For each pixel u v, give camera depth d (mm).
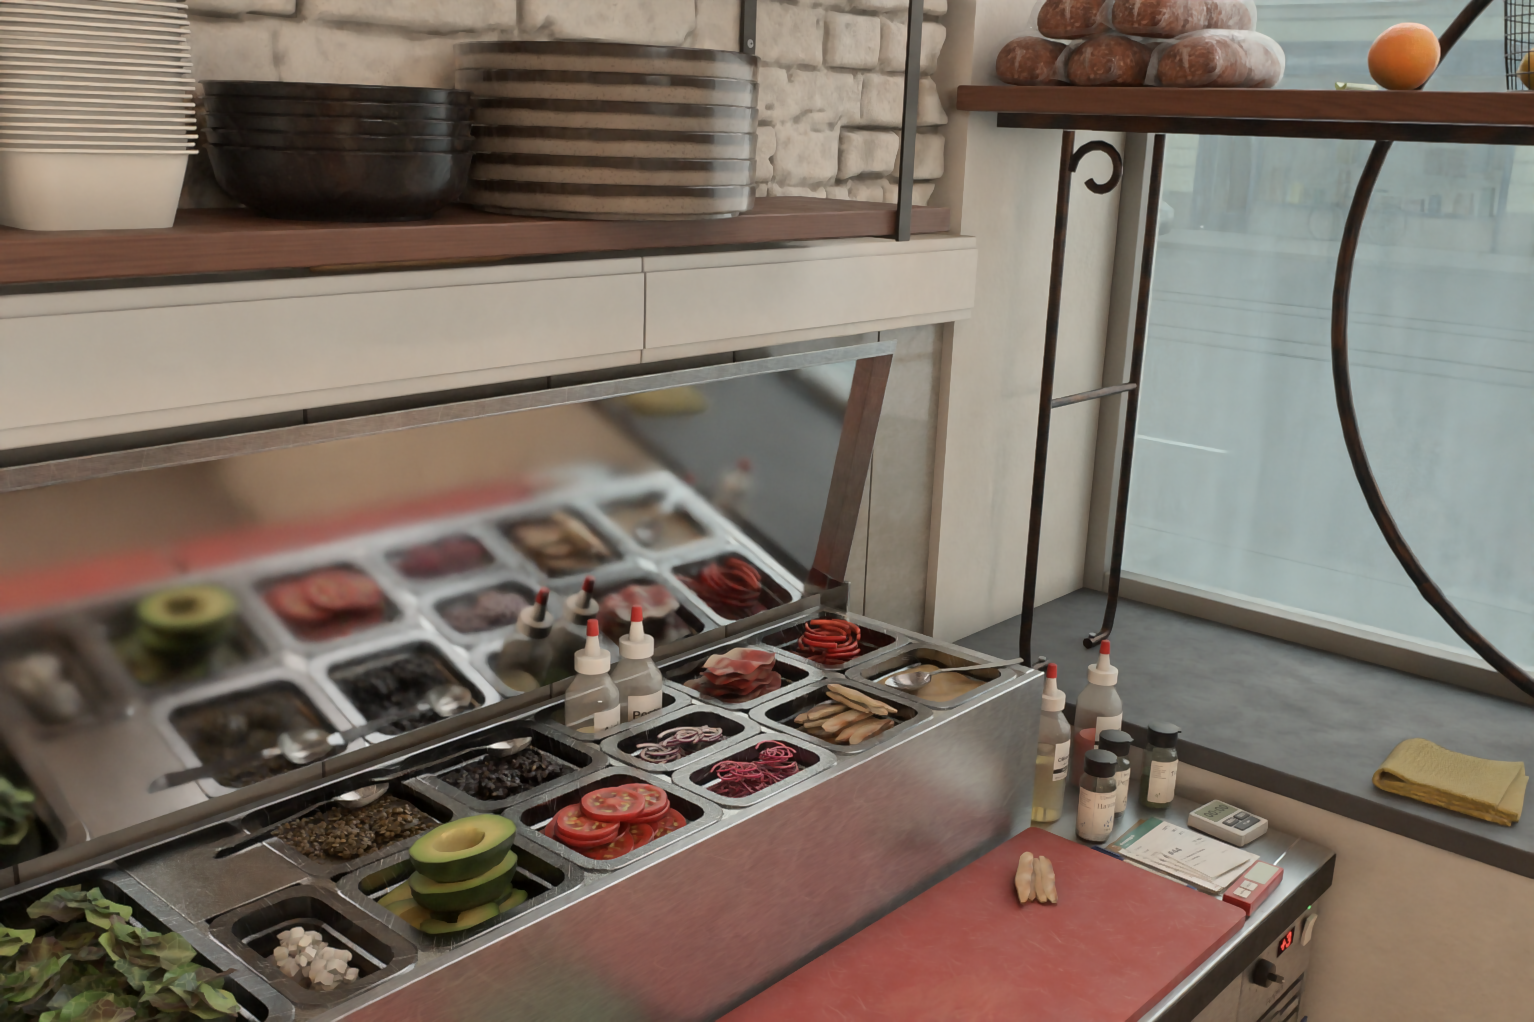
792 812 1439
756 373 1645
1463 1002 1760
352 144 1101
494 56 1248
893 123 1969
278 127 1093
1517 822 1736
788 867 1453
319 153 1093
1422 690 2159
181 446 1139
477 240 1180
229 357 1234
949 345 2132
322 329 1296
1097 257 2399
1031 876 1658
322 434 1234
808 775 1480
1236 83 1847
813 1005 1431
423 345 1382
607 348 1562
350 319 1316
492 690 1563
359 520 1336
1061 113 1941
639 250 1652
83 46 959
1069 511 2504
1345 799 1811
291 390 1285
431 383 1402
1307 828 1856
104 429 1170
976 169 2082
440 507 1404
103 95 975
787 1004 1431
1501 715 2075
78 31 948
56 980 1114
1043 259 2271
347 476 1306
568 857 1299
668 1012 1353
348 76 1345
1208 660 2252
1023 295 2247
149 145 998
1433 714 2070
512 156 1259
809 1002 1435
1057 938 1565
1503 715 2075
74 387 1141
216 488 1210
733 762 1479
